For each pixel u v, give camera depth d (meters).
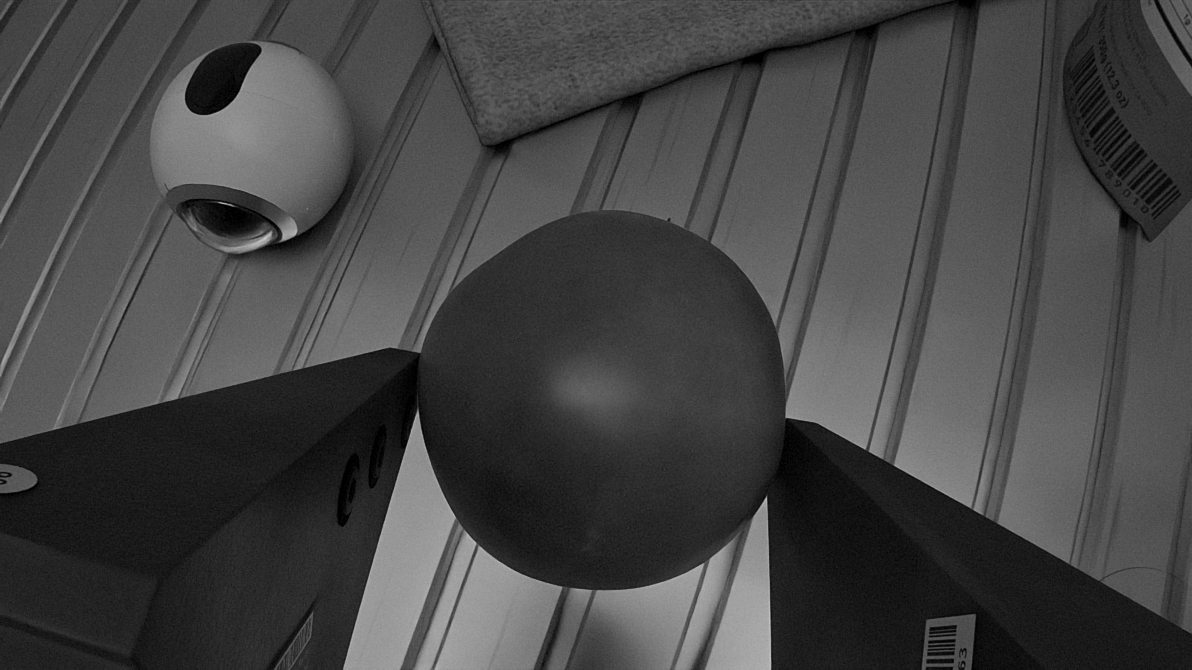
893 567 0.084
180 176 0.273
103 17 0.374
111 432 0.069
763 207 0.321
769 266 0.314
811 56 0.341
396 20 0.358
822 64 0.339
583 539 0.111
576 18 0.336
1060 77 0.334
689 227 0.327
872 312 0.306
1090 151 0.312
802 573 0.113
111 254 0.332
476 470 0.113
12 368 0.327
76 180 0.345
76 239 0.346
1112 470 0.283
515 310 0.113
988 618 0.064
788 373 0.309
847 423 0.295
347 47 0.369
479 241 0.323
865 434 0.293
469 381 0.113
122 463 0.062
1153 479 0.281
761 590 0.280
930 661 0.071
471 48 0.327
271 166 0.275
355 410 0.093
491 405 0.110
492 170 0.345
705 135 0.331
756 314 0.120
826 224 0.331
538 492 0.109
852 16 0.329
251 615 0.065
